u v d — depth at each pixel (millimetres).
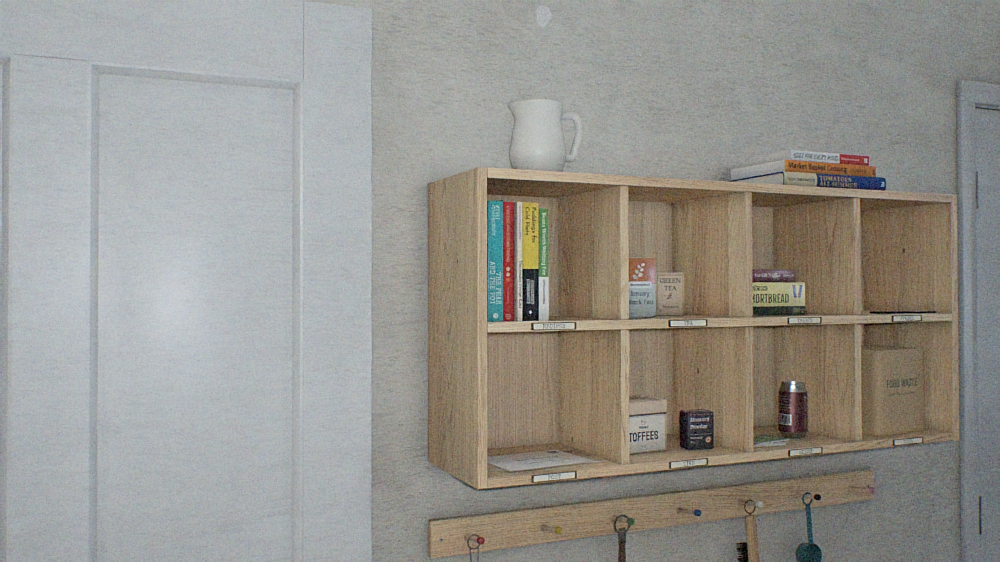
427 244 1548
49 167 1182
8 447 1158
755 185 1556
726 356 1594
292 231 1317
